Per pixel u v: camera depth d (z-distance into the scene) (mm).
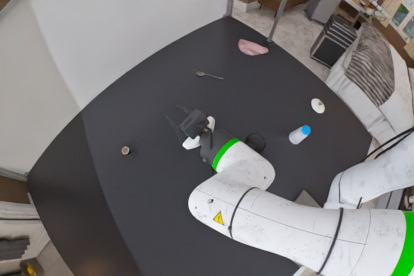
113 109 740
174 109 747
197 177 654
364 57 1143
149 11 618
